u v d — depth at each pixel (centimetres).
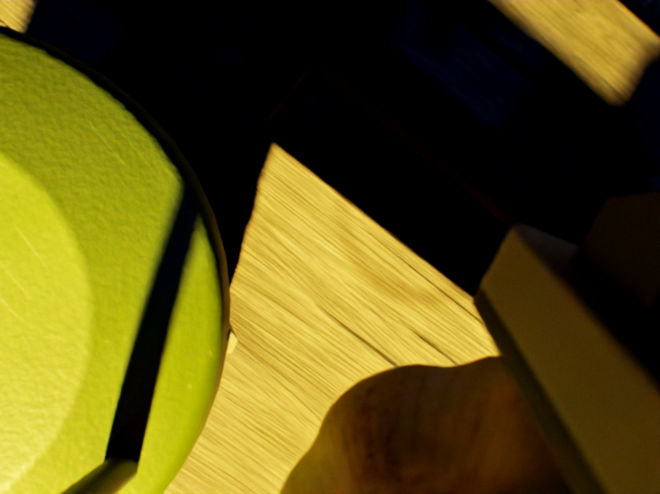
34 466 9.5
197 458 26.6
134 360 10.1
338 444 5.8
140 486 10.5
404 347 28.3
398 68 61.4
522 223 63.1
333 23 60.4
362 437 5.7
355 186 105.5
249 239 27.3
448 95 62.1
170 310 10.5
